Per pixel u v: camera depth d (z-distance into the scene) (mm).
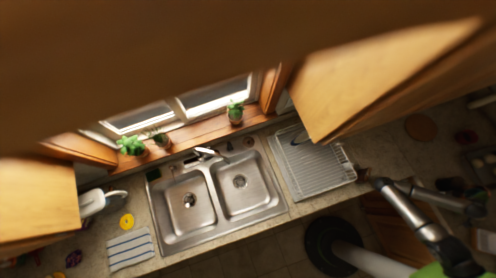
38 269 1231
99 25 82
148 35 124
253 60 182
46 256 1249
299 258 1952
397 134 1303
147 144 1183
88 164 983
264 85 995
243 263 1974
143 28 107
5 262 731
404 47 376
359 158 1279
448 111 1321
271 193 1385
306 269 1923
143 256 1203
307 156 1276
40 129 171
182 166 1341
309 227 1986
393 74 415
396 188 1043
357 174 1237
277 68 208
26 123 159
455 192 1093
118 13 76
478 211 889
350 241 1837
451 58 336
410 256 1551
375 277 1276
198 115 1152
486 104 1274
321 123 748
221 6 116
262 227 1208
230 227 1219
